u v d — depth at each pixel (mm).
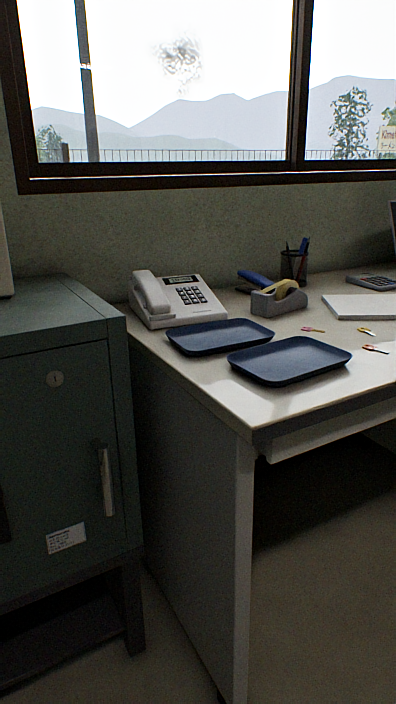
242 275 1290
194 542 925
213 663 962
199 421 794
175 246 1258
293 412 663
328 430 755
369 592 1216
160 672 1032
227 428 709
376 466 1725
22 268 1084
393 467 1718
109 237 1162
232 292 1311
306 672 1027
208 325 998
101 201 1125
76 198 1095
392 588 1227
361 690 989
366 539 1389
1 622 1049
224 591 839
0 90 956
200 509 865
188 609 1038
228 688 913
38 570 855
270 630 1121
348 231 1551
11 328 725
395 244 1429
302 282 1397
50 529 840
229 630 853
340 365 798
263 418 649
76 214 1106
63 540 860
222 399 704
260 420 644
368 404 733
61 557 871
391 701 968
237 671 879
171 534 1042
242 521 751
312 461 1762
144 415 1050
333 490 1602
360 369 799
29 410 750
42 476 799
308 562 1312
